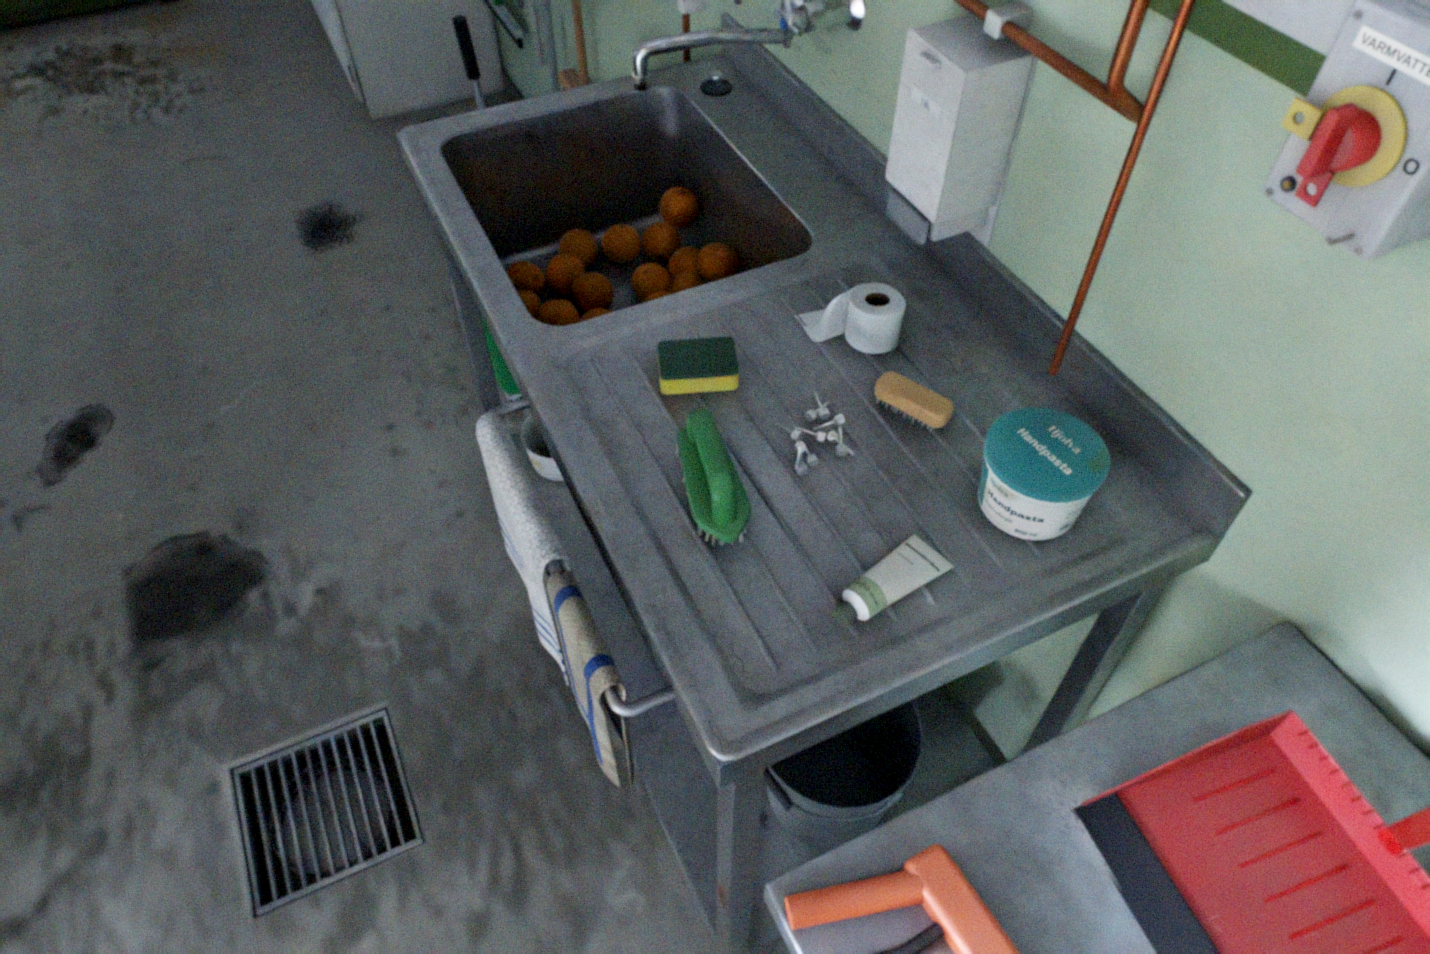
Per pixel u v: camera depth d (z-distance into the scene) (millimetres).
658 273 1633
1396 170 659
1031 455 990
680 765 1639
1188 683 932
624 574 993
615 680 935
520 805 1753
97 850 1704
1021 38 999
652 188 1786
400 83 3259
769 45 1578
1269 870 814
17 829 1729
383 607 2030
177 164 3137
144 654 1959
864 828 1481
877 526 1038
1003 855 826
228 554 2121
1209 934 781
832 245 1357
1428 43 615
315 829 1800
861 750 1654
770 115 1587
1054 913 796
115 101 3401
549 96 1627
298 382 2473
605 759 1082
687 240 1793
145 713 1875
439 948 1597
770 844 1552
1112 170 1000
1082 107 1009
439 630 1993
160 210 2970
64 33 3741
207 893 1656
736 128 1561
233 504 2213
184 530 2165
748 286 1299
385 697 1895
